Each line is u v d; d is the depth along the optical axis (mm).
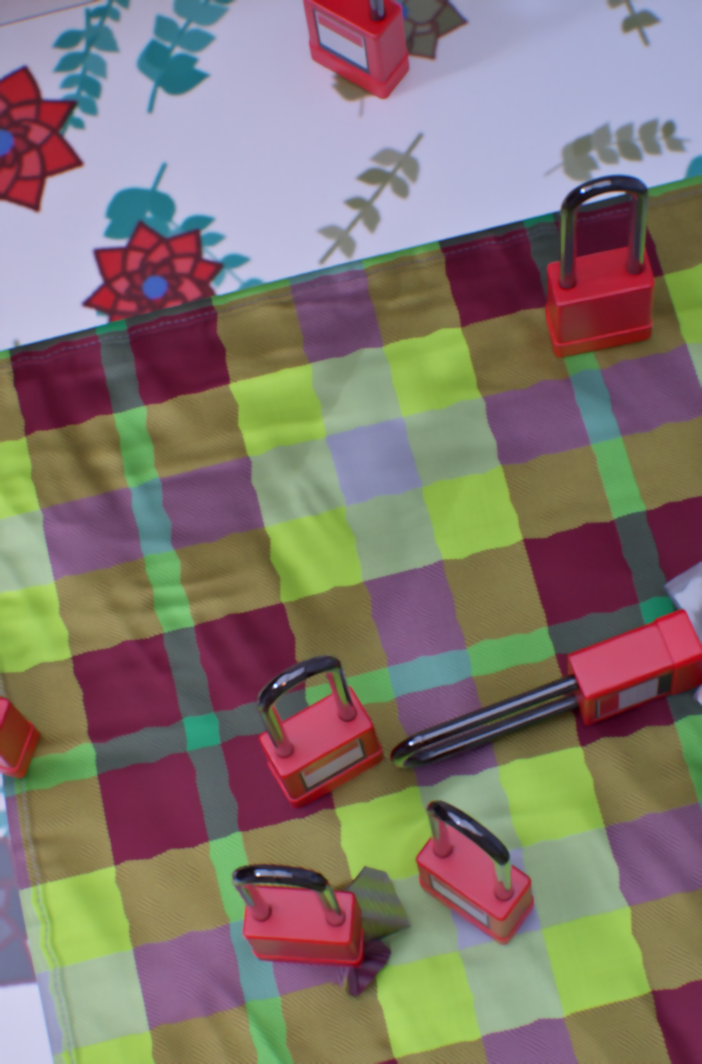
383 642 821
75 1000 786
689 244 865
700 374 846
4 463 857
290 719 767
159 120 903
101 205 892
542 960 777
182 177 893
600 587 821
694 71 891
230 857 798
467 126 891
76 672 826
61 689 825
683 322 854
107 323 873
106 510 847
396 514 837
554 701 799
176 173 894
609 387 847
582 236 870
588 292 812
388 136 892
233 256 880
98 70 913
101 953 791
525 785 799
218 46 913
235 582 833
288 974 783
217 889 795
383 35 859
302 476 845
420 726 809
